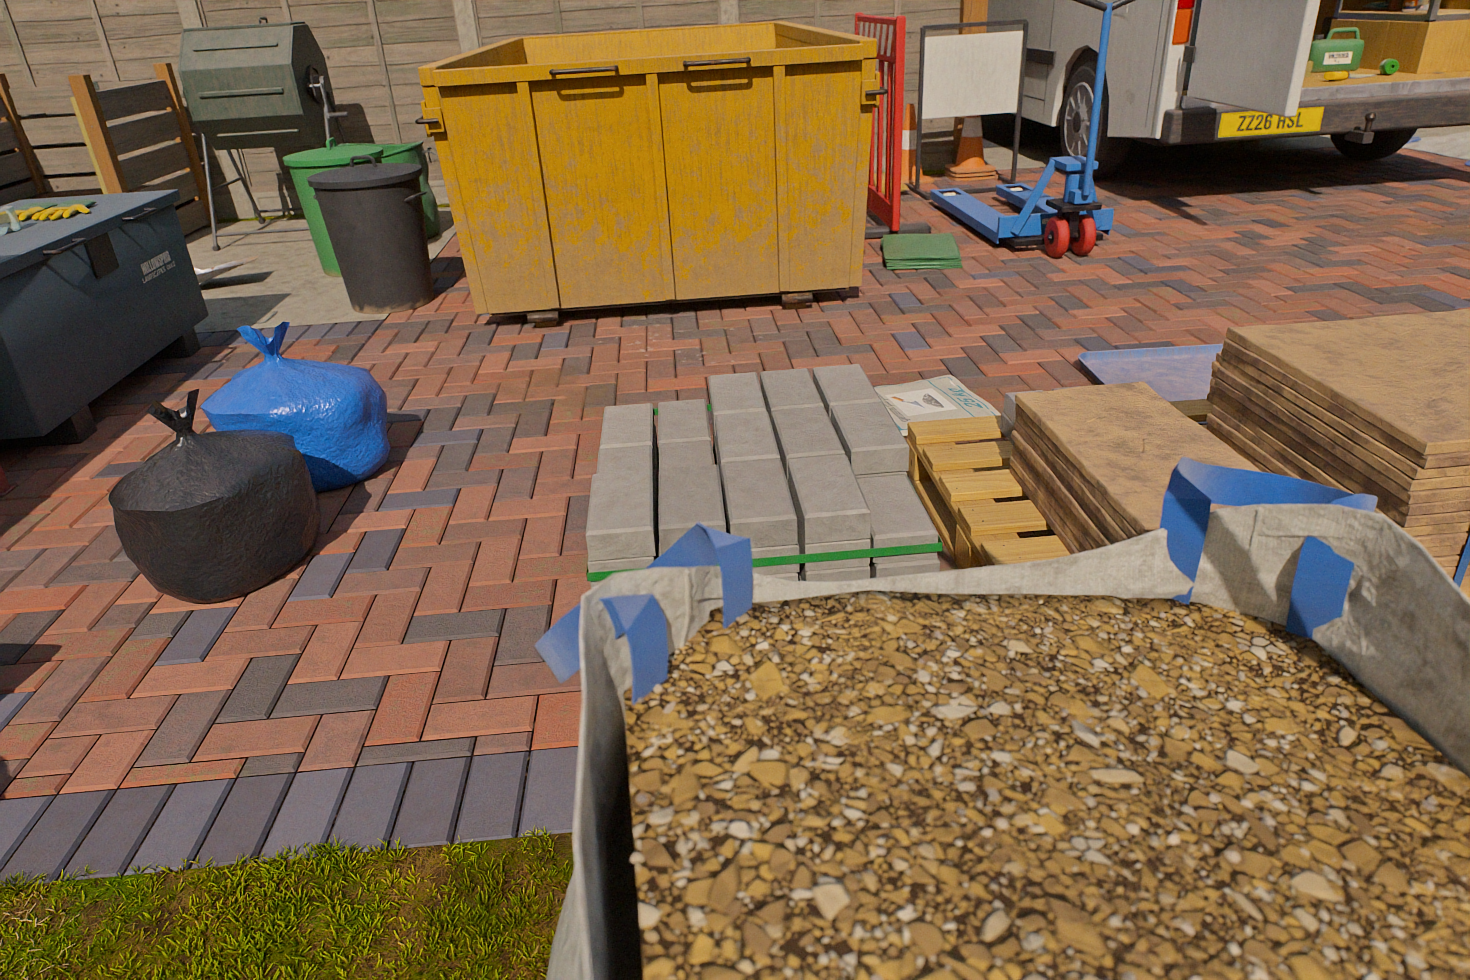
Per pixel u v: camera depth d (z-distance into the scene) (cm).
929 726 85.7
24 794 162.3
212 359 364.7
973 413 277.2
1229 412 205.8
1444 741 87.8
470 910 136.3
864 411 175.5
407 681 183.7
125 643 199.9
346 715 175.8
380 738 169.7
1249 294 368.3
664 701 89.6
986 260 432.9
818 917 67.9
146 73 580.6
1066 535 186.9
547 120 342.1
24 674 192.3
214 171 608.9
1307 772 85.4
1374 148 573.3
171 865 146.5
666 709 88.3
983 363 317.7
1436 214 464.0
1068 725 87.7
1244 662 100.8
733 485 152.0
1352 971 67.0
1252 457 198.1
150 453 289.2
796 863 72.2
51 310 288.2
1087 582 110.2
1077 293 381.2
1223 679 97.5
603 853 80.0
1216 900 71.2
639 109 342.8
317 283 459.3
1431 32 495.2
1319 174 563.4
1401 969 67.6
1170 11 461.6
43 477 276.5
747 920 67.9
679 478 155.2
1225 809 80.0
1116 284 389.5
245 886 142.1
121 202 343.6
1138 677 95.9
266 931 134.4
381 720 174.0
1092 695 92.2
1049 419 192.8
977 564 199.7
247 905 139.1
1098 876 72.1
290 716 177.2
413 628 199.2
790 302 376.5
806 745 83.8
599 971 66.3
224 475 203.3
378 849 146.6
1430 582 86.8
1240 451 202.1
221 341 384.6
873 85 343.5
